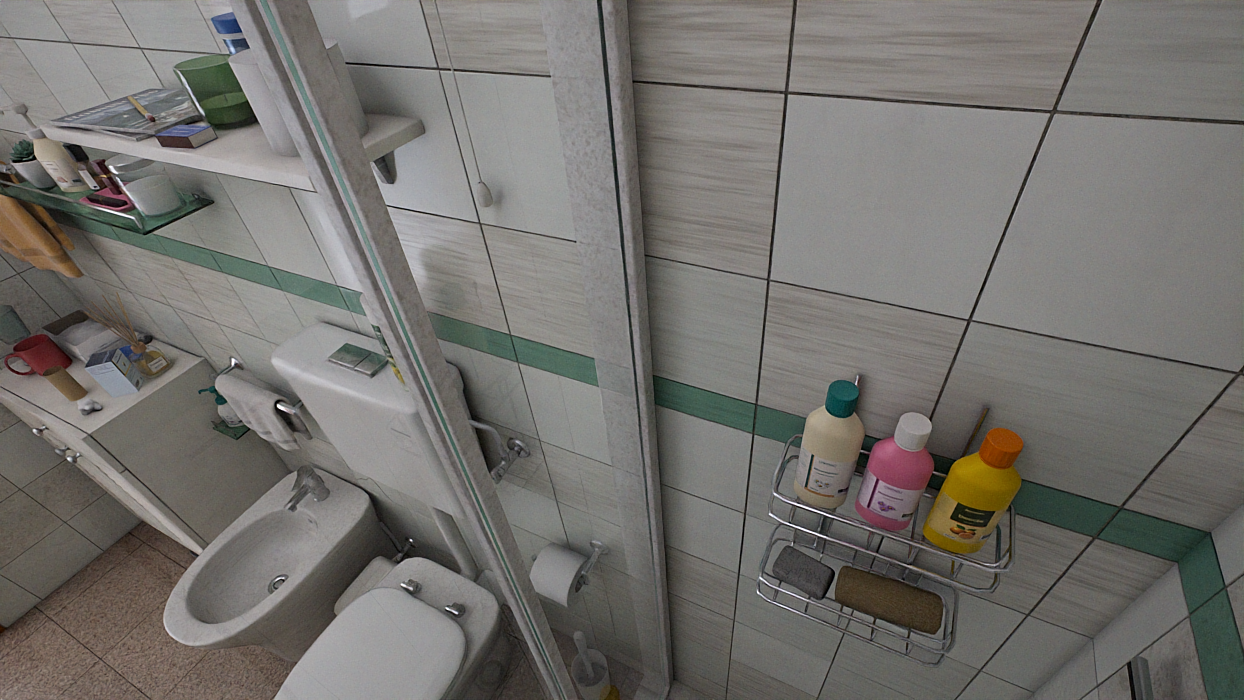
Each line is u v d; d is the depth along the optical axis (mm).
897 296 578
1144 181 430
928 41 435
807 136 520
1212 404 509
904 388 644
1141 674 576
